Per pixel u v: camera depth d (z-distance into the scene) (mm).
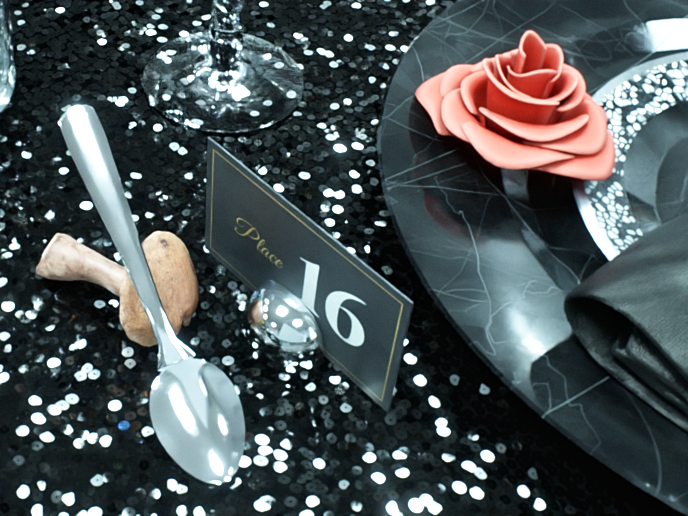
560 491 346
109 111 474
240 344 385
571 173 411
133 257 362
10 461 348
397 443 358
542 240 416
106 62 499
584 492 346
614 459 331
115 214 367
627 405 350
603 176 413
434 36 486
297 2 538
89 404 365
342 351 364
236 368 378
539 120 418
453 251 394
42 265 394
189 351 354
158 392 353
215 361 379
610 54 501
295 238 356
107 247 416
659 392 347
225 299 400
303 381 375
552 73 415
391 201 409
